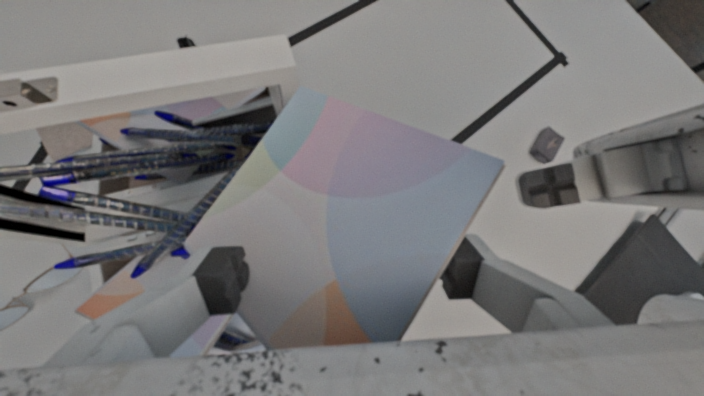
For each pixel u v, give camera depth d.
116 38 0.386
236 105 0.160
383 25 0.465
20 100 0.099
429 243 0.080
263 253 0.099
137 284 0.198
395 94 0.438
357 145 0.102
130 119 0.144
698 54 1.971
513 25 0.513
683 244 0.463
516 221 0.422
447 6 0.497
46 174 0.163
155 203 0.243
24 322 0.299
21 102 0.100
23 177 0.159
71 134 0.141
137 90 0.111
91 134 0.145
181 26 0.405
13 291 0.303
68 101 0.106
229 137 0.187
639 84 0.531
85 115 0.113
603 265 0.430
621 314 0.387
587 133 0.484
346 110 0.110
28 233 0.189
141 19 0.398
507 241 0.413
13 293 0.303
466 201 0.080
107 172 0.180
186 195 0.248
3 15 0.368
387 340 0.074
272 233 0.101
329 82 0.424
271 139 0.121
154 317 0.066
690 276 0.420
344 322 0.080
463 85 0.464
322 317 0.083
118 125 0.145
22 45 0.363
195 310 0.077
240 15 0.425
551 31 0.525
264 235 0.102
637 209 0.464
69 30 0.378
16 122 0.106
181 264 0.217
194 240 0.114
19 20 0.370
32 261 0.312
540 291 0.066
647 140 0.108
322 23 0.446
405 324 0.074
